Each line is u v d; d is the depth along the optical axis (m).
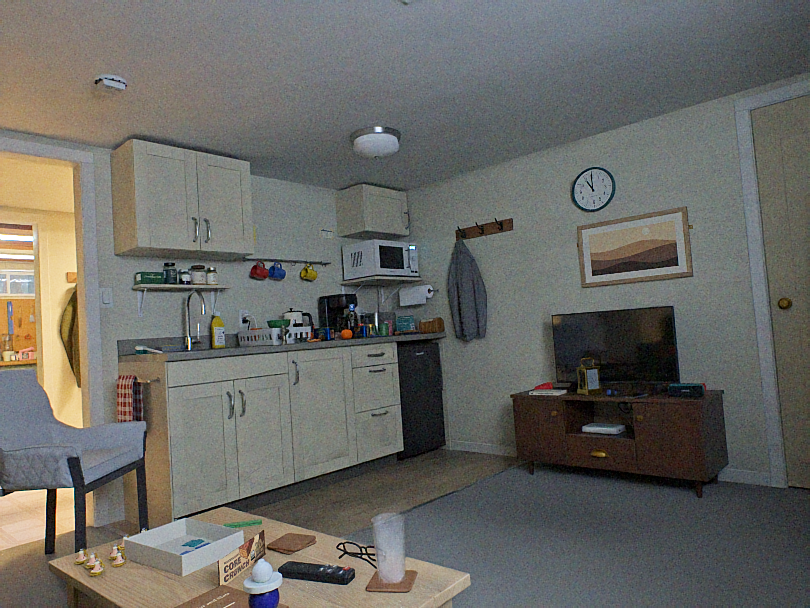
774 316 2.932
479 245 4.181
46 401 2.617
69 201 4.300
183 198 3.222
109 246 3.202
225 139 3.214
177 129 3.018
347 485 3.525
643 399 2.964
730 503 2.728
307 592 1.155
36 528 3.078
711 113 3.123
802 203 2.844
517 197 3.959
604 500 2.900
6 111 2.655
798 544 2.210
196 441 2.874
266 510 3.121
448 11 2.068
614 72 2.680
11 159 3.303
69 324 4.535
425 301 4.379
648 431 2.954
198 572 1.293
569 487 3.166
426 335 4.201
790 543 2.224
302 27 2.109
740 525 2.443
